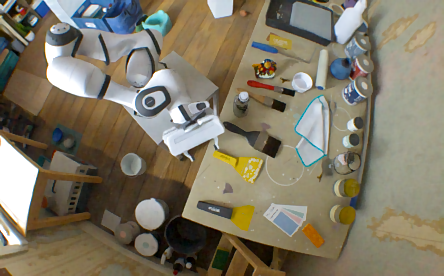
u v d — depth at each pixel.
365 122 0.805
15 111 1.685
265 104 0.818
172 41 1.839
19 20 1.651
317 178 0.761
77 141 1.599
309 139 0.794
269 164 0.775
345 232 0.705
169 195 1.508
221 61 1.780
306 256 0.985
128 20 1.714
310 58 0.893
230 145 0.792
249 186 0.756
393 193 0.553
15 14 1.638
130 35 0.630
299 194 0.747
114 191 1.507
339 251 0.685
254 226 0.720
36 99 1.710
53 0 1.350
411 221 0.414
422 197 0.405
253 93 0.844
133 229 1.336
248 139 0.783
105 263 0.992
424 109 0.483
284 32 0.929
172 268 1.293
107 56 0.602
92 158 1.568
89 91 0.515
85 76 0.484
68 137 1.591
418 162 0.469
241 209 0.729
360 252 0.593
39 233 0.851
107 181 1.525
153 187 1.521
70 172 1.246
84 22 1.728
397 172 0.568
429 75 0.463
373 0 0.939
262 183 0.758
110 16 1.647
